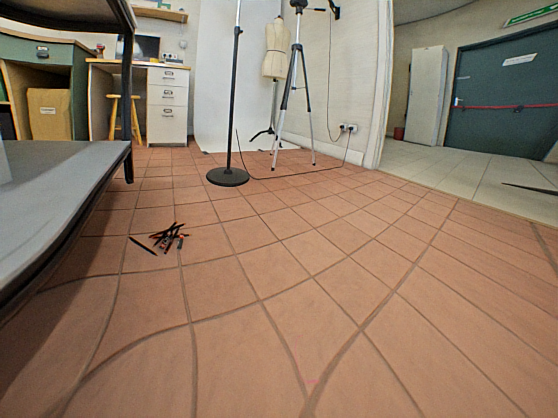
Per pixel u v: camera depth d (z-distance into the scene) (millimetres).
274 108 2731
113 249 416
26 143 540
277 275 413
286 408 187
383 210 730
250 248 512
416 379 221
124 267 367
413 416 202
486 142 2338
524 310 332
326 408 191
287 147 1995
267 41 1914
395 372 221
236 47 937
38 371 211
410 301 304
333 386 203
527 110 2105
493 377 246
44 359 217
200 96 2158
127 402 187
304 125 2116
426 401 211
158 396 189
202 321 276
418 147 2607
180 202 734
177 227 516
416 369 228
